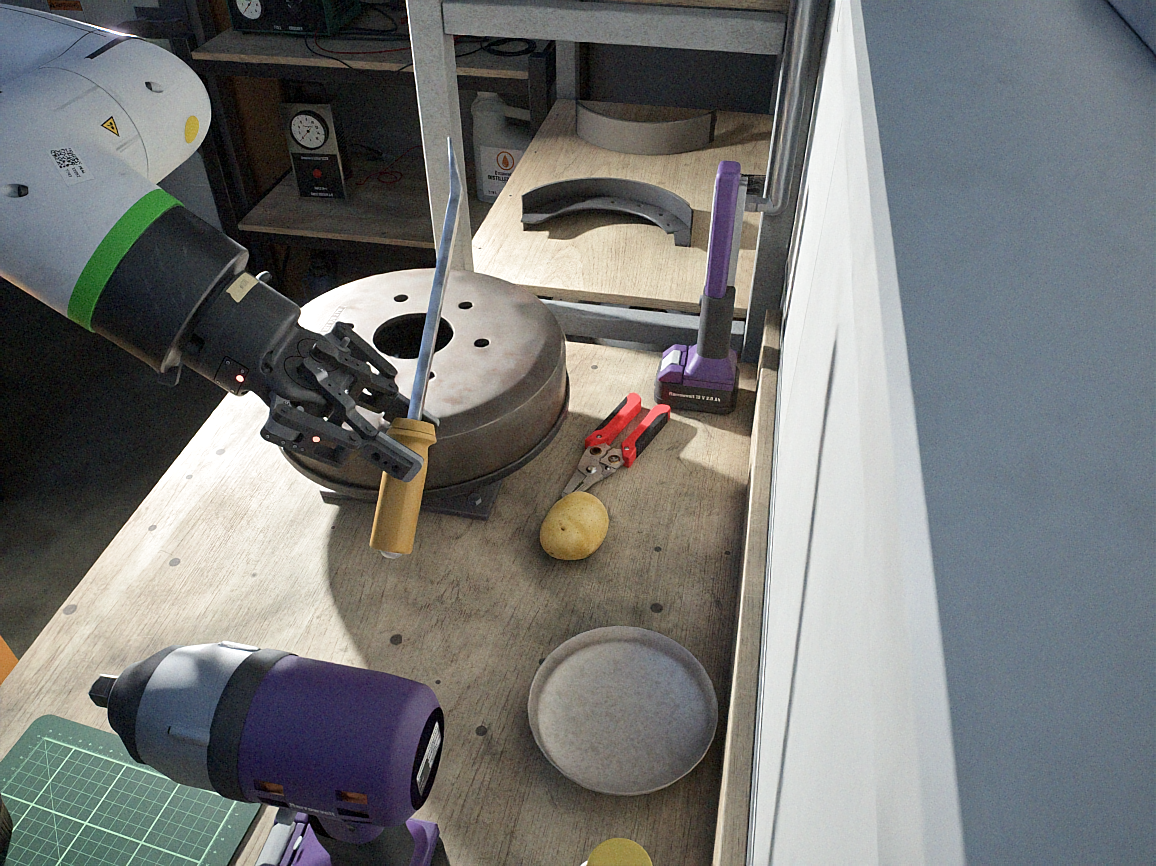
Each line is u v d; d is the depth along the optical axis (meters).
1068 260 0.180
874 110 0.240
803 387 0.621
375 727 0.436
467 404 0.800
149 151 0.611
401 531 0.623
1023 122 0.234
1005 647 0.109
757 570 0.746
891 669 0.121
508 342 0.868
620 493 0.928
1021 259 0.180
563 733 0.706
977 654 0.109
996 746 0.099
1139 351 0.156
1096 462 0.134
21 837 0.650
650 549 0.870
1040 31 0.293
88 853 0.642
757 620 0.707
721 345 0.973
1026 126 0.232
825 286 0.557
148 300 0.543
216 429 1.006
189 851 0.644
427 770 0.463
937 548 0.122
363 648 0.783
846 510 0.353
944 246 0.184
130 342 0.561
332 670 0.466
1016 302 0.168
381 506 0.626
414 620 0.806
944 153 0.219
